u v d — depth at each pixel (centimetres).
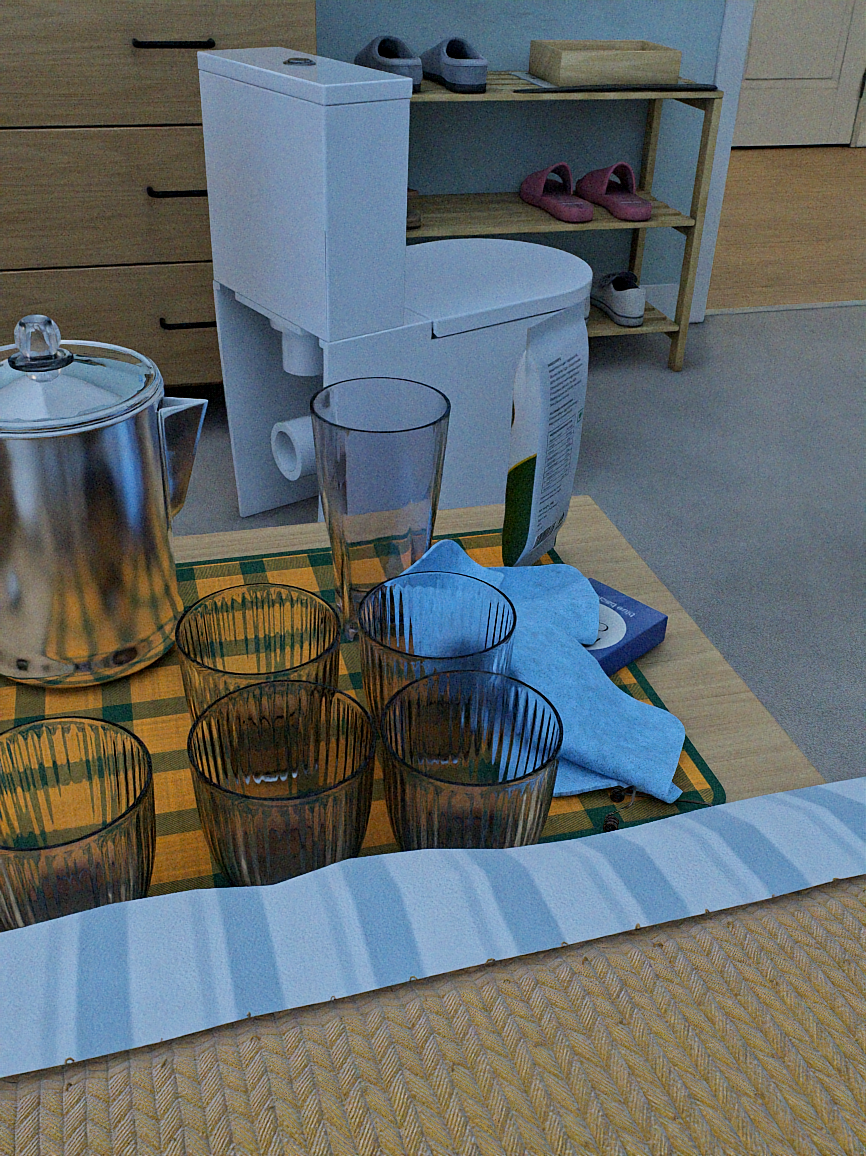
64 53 166.0
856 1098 25.6
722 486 194.4
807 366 244.7
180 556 81.8
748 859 35.5
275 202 142.9
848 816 37.4
